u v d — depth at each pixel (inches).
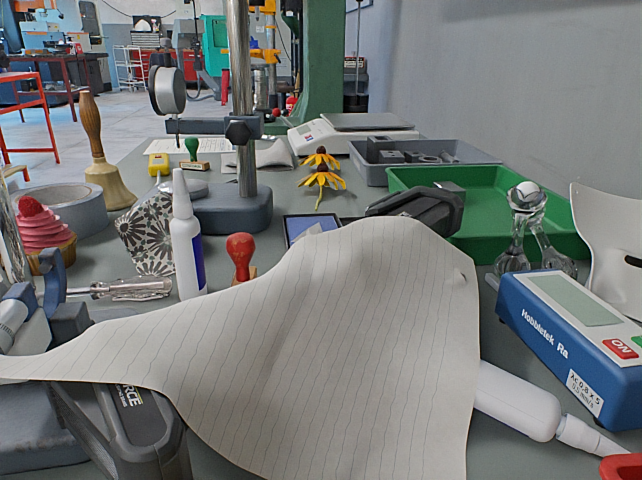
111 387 7.34
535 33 27.22
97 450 7.41
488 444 10.76
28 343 9.71
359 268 11.45
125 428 6.63
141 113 274.68
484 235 18.32
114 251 20.33
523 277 14.42
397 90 57.42
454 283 13.23
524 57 28.49
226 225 21.82
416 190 16.24
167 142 41.33
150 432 6.57
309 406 10.22
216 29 392.67
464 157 34.69
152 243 18.56
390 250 12.72
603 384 10.85
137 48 365.59
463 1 37.09
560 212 22.72
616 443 10.81
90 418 7.04
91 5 358.20
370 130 36.75
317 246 11.96
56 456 9.84
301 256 11.43
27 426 10.07
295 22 220.36
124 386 7.36
